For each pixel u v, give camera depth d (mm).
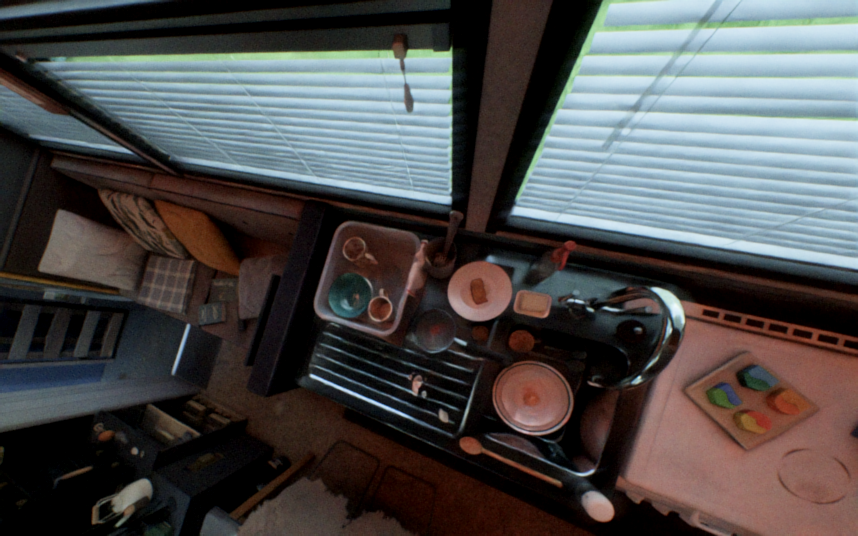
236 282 1314
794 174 304
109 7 355
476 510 1455
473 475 1473
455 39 260
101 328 2322
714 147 296
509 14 227
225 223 1168
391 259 771
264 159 670
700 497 536
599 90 278
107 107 672
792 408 487
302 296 779
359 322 732
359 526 1099
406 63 322
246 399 1959
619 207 440
